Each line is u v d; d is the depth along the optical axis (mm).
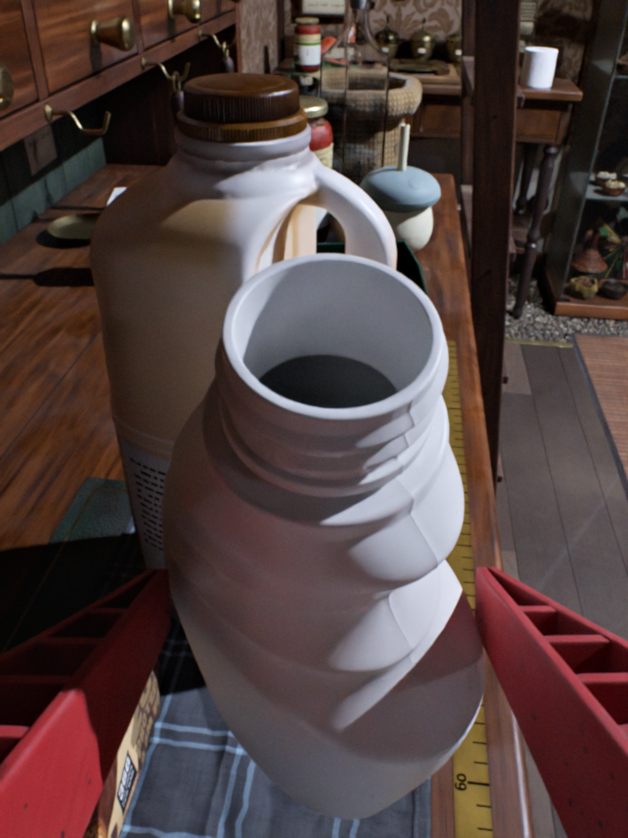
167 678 353
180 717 336
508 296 2785
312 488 81
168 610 138
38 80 451
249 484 85
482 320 1214
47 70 461
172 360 265
